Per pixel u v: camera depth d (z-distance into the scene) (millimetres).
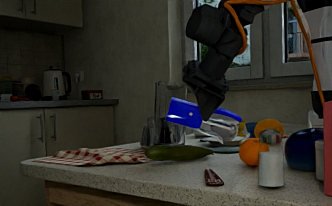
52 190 897
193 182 627
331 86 904
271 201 508
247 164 749
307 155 671
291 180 616
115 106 2781
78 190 834
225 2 748
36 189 2293
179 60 2516
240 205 538
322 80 922
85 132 2574
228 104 2187
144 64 2574
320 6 884
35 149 2285
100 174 728
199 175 683
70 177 785
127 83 2688
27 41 2865
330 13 886
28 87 2459
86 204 820
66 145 2456
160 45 2475
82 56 2978
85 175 753
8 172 2155
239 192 550
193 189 588
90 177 744
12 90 2256
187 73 808
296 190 549
